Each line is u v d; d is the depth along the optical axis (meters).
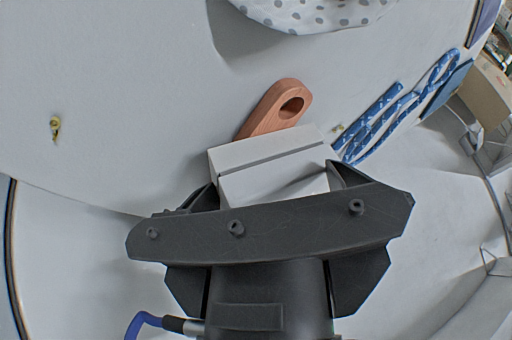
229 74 0.093
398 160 0.526
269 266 0.061
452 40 0.125
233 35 0.074
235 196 0.107
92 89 0.058
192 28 0.062
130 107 0.079
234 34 0.073
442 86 0.252
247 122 0.133
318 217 0.053
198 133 0.123
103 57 0.051
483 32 0.097
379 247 0.066
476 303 0.209
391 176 0.518
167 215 0.077
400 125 0.353
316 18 0.063
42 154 0.060
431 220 0.431
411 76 0.175
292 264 0.063
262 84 0.110
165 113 0.095
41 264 0.068
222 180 0.111
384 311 0.383
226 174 0.116
